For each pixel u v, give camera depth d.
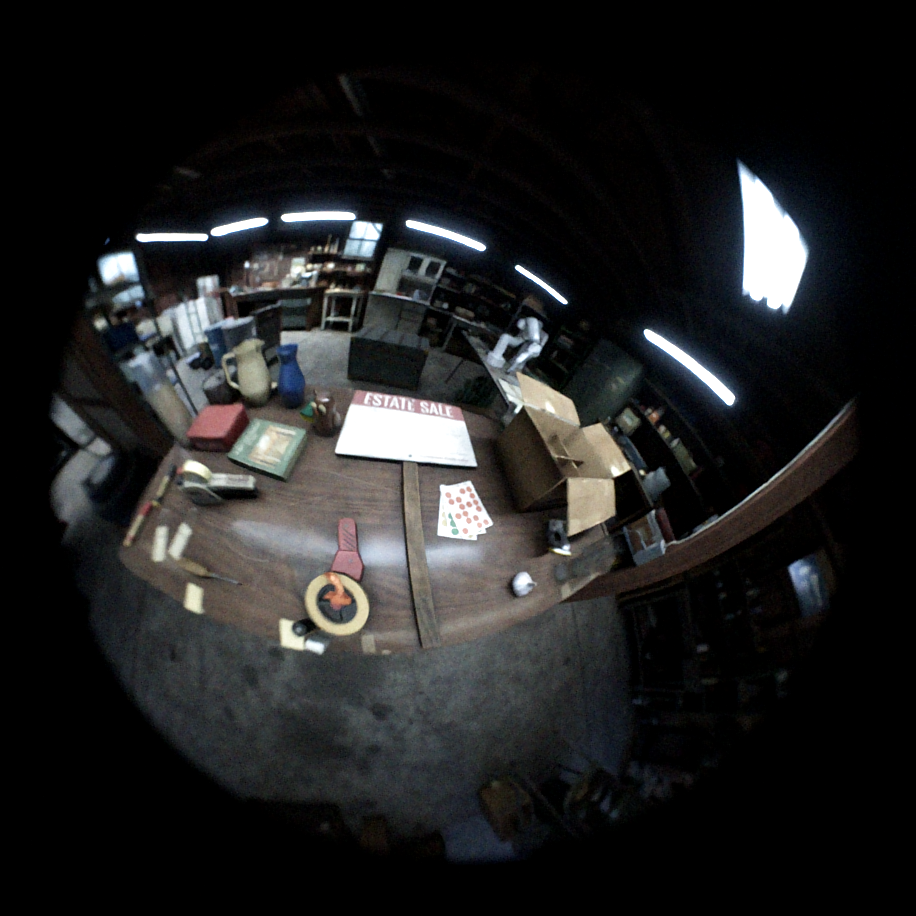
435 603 0.300
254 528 0.213
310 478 0.349
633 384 1.591
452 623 0.280
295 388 0.382
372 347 1.499
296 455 0.352
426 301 2.352
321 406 0.350
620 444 1.671
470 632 0.275
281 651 0.280
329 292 1.760
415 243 1.562
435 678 0.509
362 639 0.197
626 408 1.810
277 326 1.156
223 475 0.173
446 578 0.344
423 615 0.262
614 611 1.077
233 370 0.279
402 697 0.370
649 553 0.350
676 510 1.133
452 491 0.488
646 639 0.667
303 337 1.971
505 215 1.171
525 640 0.791
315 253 1.220
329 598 0.186
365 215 0.977
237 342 0.843
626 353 1.548
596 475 0.612
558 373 3.424
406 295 2.390
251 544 0.191
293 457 0.338
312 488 0.339
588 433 0.681
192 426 0.145
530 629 0.857
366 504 0.379
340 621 0.179
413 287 2.372
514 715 0.342
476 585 0.354
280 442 0.327
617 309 1.654
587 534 0.596
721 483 0.548
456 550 0.395
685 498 1.038
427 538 0.389
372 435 0.474
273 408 0.392
